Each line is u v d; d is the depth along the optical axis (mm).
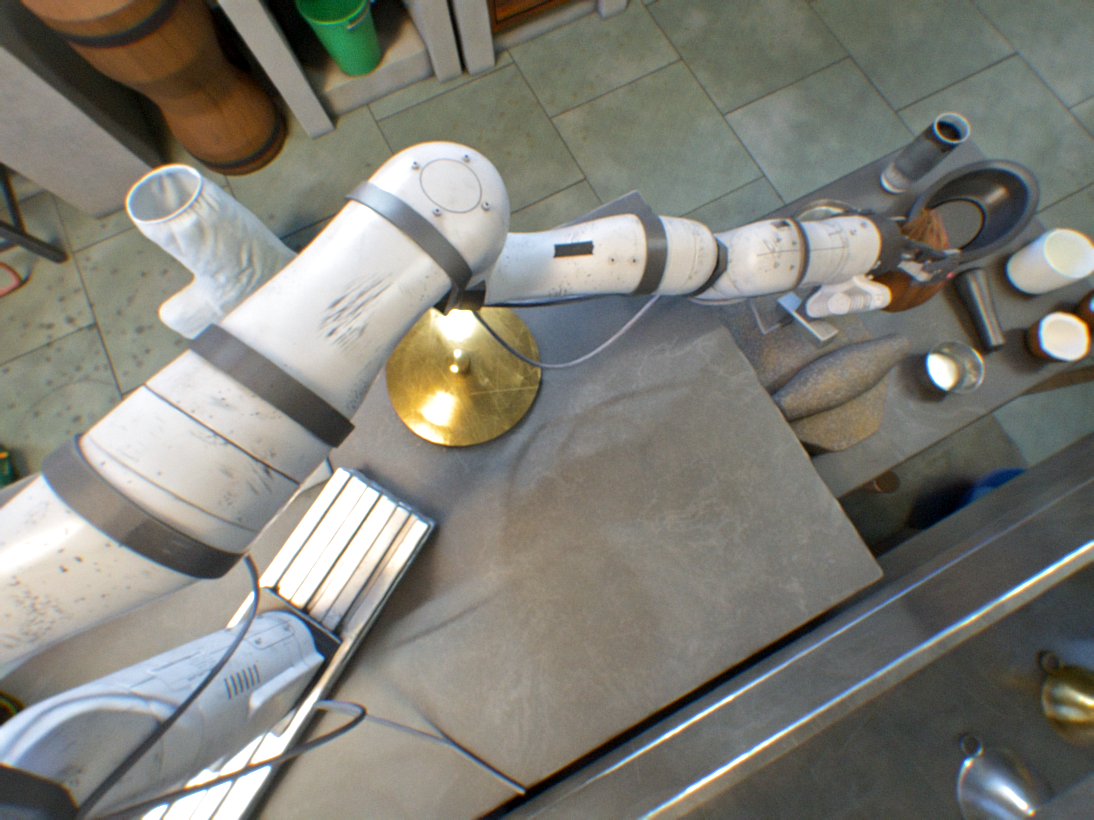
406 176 269
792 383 718
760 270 409
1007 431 1347
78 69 1306
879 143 1548
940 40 1633
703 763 374
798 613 482
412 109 1583
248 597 449
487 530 500
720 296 472
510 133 1561
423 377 524
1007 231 819
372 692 468
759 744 362
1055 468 612
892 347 713
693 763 379
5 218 1501
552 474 512
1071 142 1547
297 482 244
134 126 1458
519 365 530
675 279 395
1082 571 461
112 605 197
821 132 1558
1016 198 847
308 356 227
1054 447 1337
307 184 1523
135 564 190
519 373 528
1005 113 1571
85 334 1419
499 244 299
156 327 1422
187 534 198
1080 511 437
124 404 207
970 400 834
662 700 466
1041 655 446
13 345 1411
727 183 1518
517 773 453
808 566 492
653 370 537
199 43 1181
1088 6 1662
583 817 385
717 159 1537
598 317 550
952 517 628
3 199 1515
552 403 529
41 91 1144
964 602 398
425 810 447
